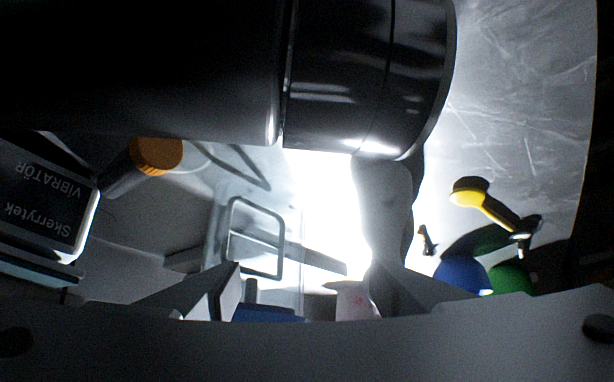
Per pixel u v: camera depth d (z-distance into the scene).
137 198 0.293
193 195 0.282
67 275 0.196
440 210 0.295
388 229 0.202
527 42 0.121
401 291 0.084
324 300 0.826
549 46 0.120
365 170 0.227
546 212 0.297
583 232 1.011
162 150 0.179
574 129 0.172
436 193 0.263
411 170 0.231
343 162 0.225
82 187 0.227
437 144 0.200
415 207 0.290
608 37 0.865
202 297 0.077
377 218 0.206
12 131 0.191
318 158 0.222
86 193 0.229
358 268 0.511
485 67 0.139
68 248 0.206
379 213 0.206
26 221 0.182
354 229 0.346
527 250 0.432
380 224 0.204
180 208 0.311
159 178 0.255
